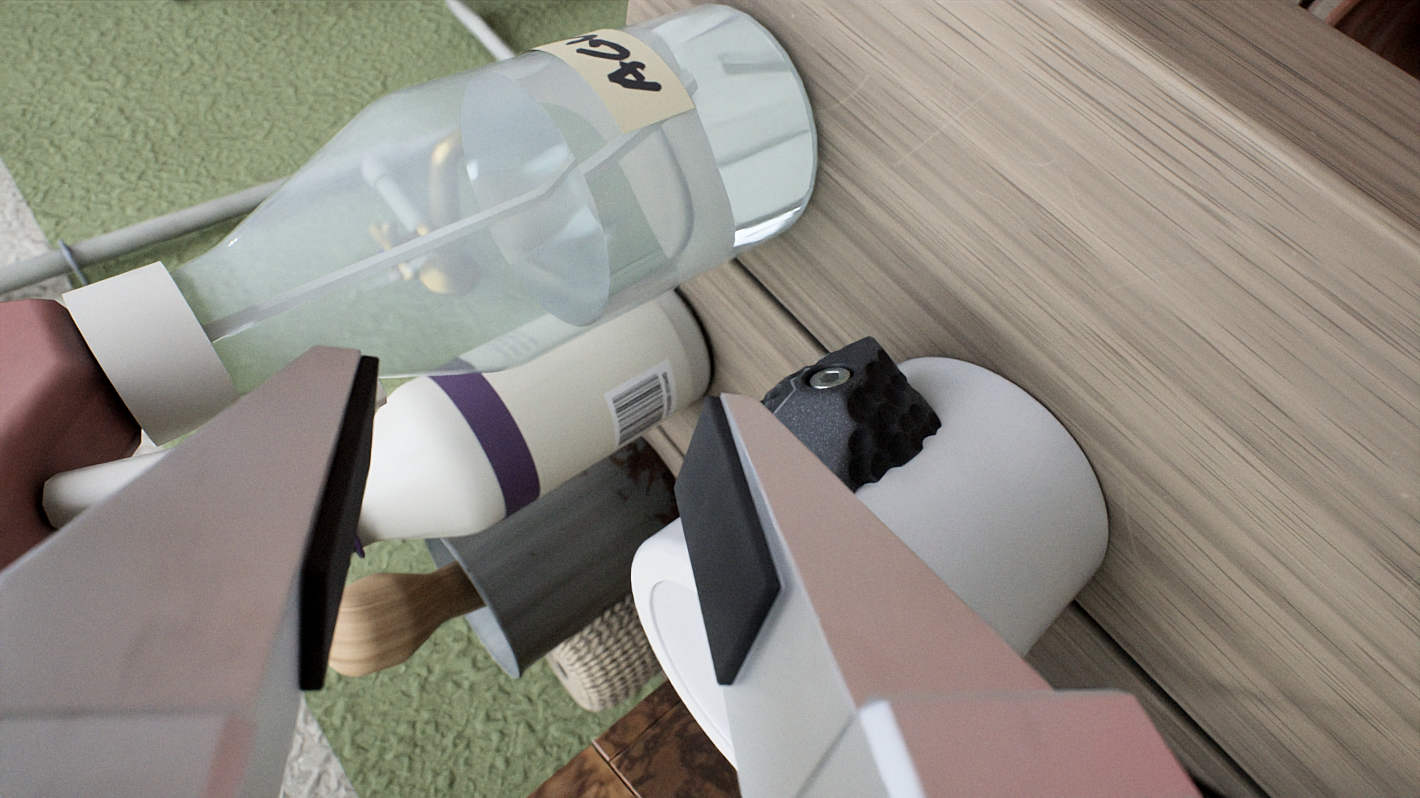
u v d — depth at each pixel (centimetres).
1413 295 13.5
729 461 9.5
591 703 46.3
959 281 20.7
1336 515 16.1
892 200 21.2
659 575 18.6
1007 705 6.6
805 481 9.3
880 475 18.2
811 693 7.3
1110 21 15.3
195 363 15.2
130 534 6.1
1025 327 19.8
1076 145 16.7
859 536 8.6
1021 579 18.2
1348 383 14.8
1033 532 18.6
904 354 23.5
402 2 99.3
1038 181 17.7
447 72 93.5
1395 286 13.6
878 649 7.2
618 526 38.3
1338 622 17.1
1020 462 19.2
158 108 81.0
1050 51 16.2
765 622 8.4
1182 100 14.8
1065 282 18.4
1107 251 17.3
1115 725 6.7
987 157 18.4
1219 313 16.0
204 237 73.3
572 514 37.5
